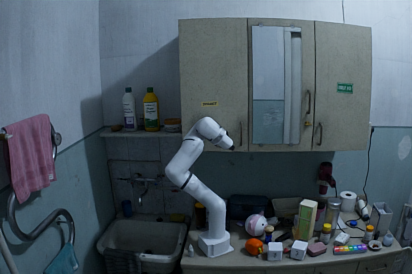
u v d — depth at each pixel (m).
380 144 1.598
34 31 0.984
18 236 0.789
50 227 1.114
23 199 0.827
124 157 1.783
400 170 1.624
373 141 1.599
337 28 1.117
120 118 1.729
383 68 1.476
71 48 1.308
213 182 1.773
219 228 1.299
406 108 1.517
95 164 1.622
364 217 1.456
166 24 1.557
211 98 1.261
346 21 1.437
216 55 1.210
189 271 1.282
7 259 0.705
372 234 1.237
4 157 0.787
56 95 1.205
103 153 1.738
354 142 1.241
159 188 1.787
